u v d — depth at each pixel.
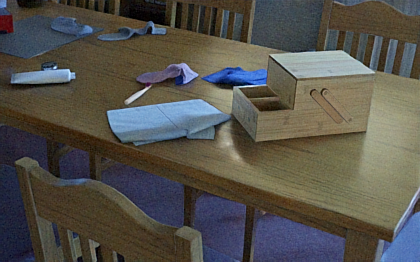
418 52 2.097
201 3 2.410
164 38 2.046
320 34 2.228
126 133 1.386
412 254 1.533
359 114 1.451
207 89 1.666
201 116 1.489
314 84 1.382
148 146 1.357
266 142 1.399
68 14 2.248
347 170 1.300
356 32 2.176
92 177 2.385
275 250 2.307
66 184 1.008
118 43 1.979
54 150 2.427
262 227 2.436
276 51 1.976
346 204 1.180
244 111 1.450
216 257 1.497
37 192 1.063
